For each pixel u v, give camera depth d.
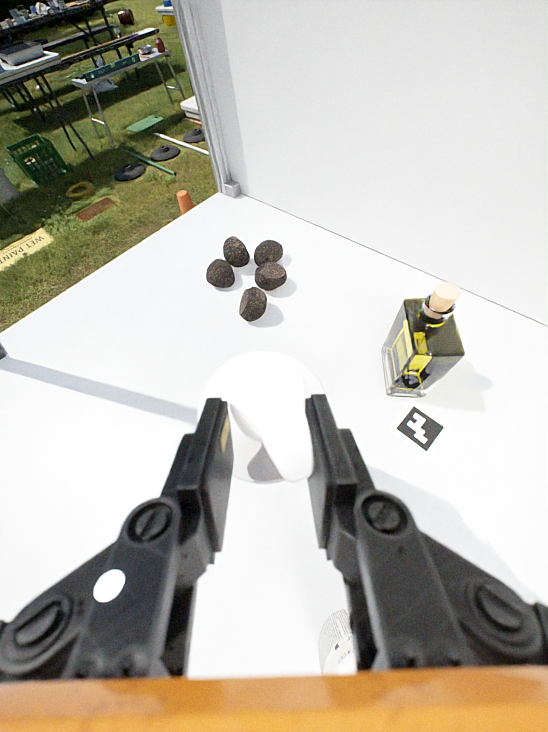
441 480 0.328
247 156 0.598
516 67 0.275
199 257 0.582
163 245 0.616
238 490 0.345
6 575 0.323
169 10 2.690
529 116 0.291
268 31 0.405
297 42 0.390
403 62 0.329
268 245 0.518
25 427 0.420
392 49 0.328
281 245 0.531
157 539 0.054
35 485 0.374
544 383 0.374
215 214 0.657
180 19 0.458
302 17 0.366
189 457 0.070
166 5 2.736
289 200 0.601
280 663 0.264
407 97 0.349
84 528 0.341
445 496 0.320
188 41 0.472
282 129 0.498
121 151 2.787
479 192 0.365
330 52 0.372
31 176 2.509
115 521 0.341
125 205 2.295
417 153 0.383
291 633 0.274
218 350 0.456
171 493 0.070
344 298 0.485
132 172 2.522
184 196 1.394
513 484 0.319
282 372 0.083
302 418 0.077
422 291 0.476
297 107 0.453
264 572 0.301
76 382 0.453
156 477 0.363
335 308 0.476
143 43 5.156
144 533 0.057
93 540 0.333
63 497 0.362
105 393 0.436
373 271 0.511
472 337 0.421
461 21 0.279
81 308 0.540
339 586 0.288
